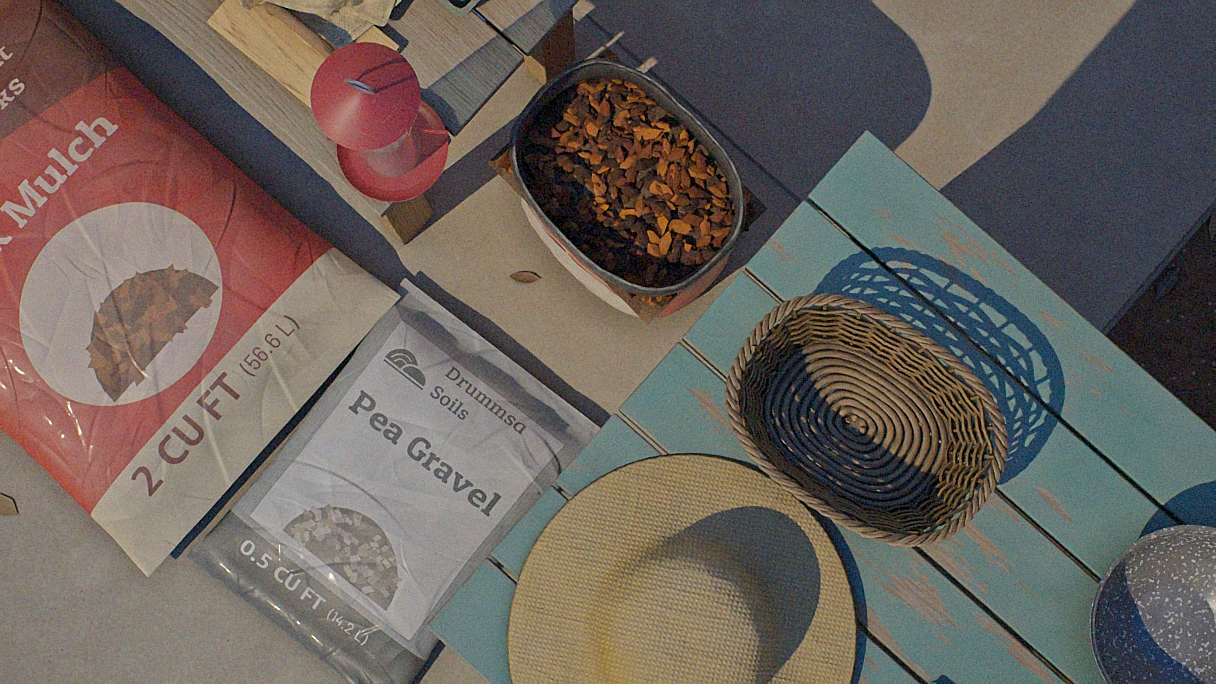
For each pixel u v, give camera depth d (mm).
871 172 2212
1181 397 2923
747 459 2186
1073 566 2177
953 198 2947
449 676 2889
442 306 2934
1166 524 2180
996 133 2955
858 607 2173
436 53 2497
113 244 2806
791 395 2186
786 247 2205
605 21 2969
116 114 2841
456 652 2169
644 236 2633
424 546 2818
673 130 2664
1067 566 2177
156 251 2805
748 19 2969
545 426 2872
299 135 2489
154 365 2803
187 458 2837
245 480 2912
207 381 2817
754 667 2066
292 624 2870
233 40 2484
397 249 2941
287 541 2830
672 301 2737
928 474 2181
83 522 2907
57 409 2803
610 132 2657
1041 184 2949
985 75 2962
